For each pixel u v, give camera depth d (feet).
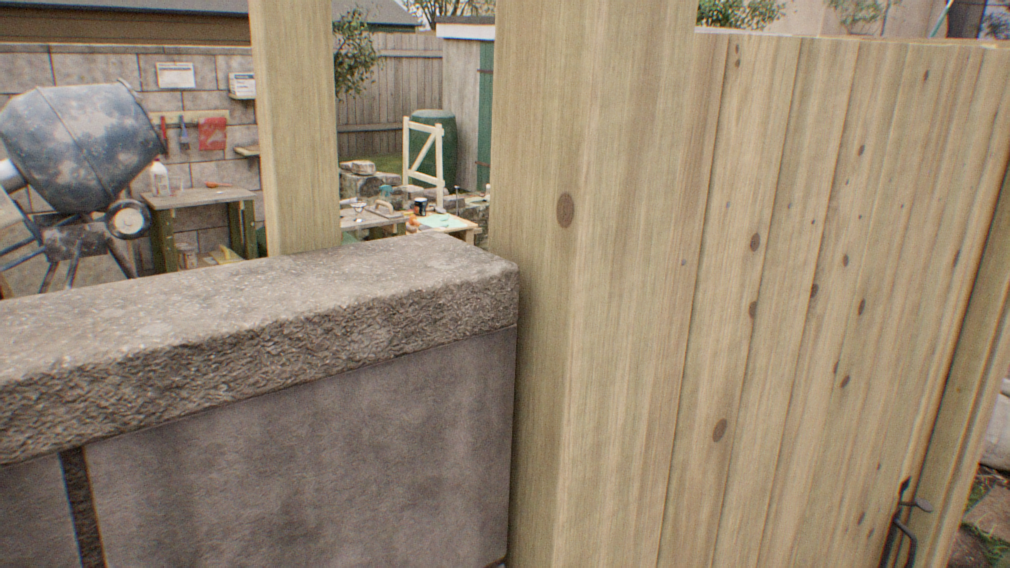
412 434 1.604
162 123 14.255
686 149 1.991
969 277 3.889
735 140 2.127
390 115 33.035
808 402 3.019
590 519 1.892
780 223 2.436
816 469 3.306
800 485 3.233
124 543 1.251
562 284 1.610
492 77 24.553
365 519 1.589
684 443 2.461
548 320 1.674
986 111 3.336
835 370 3.101
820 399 3.090
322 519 1.513
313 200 1.640
